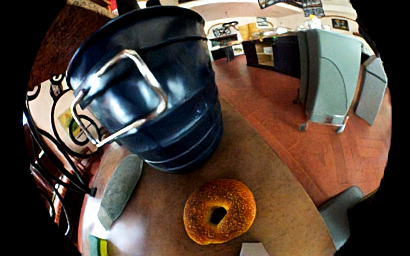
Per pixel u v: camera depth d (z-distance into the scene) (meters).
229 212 0.095
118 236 0.073
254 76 2.208
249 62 3.072
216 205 0.111
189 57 0.100
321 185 0.350
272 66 2.173
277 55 1.813
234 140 0.216
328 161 0.427
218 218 0.107
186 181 0.172
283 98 1.228
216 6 3.784
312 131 0.691
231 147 0.205
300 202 0.080
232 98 1.654
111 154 0.330
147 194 0.162
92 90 0.051
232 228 0.076
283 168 0.132
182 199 0.144
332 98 0.429
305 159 0.557
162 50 0.074
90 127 1.739
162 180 0.185
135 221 0.111
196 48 0.106
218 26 6.853
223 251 0.064
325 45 0.270
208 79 0.144
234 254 0.057
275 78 1.818
